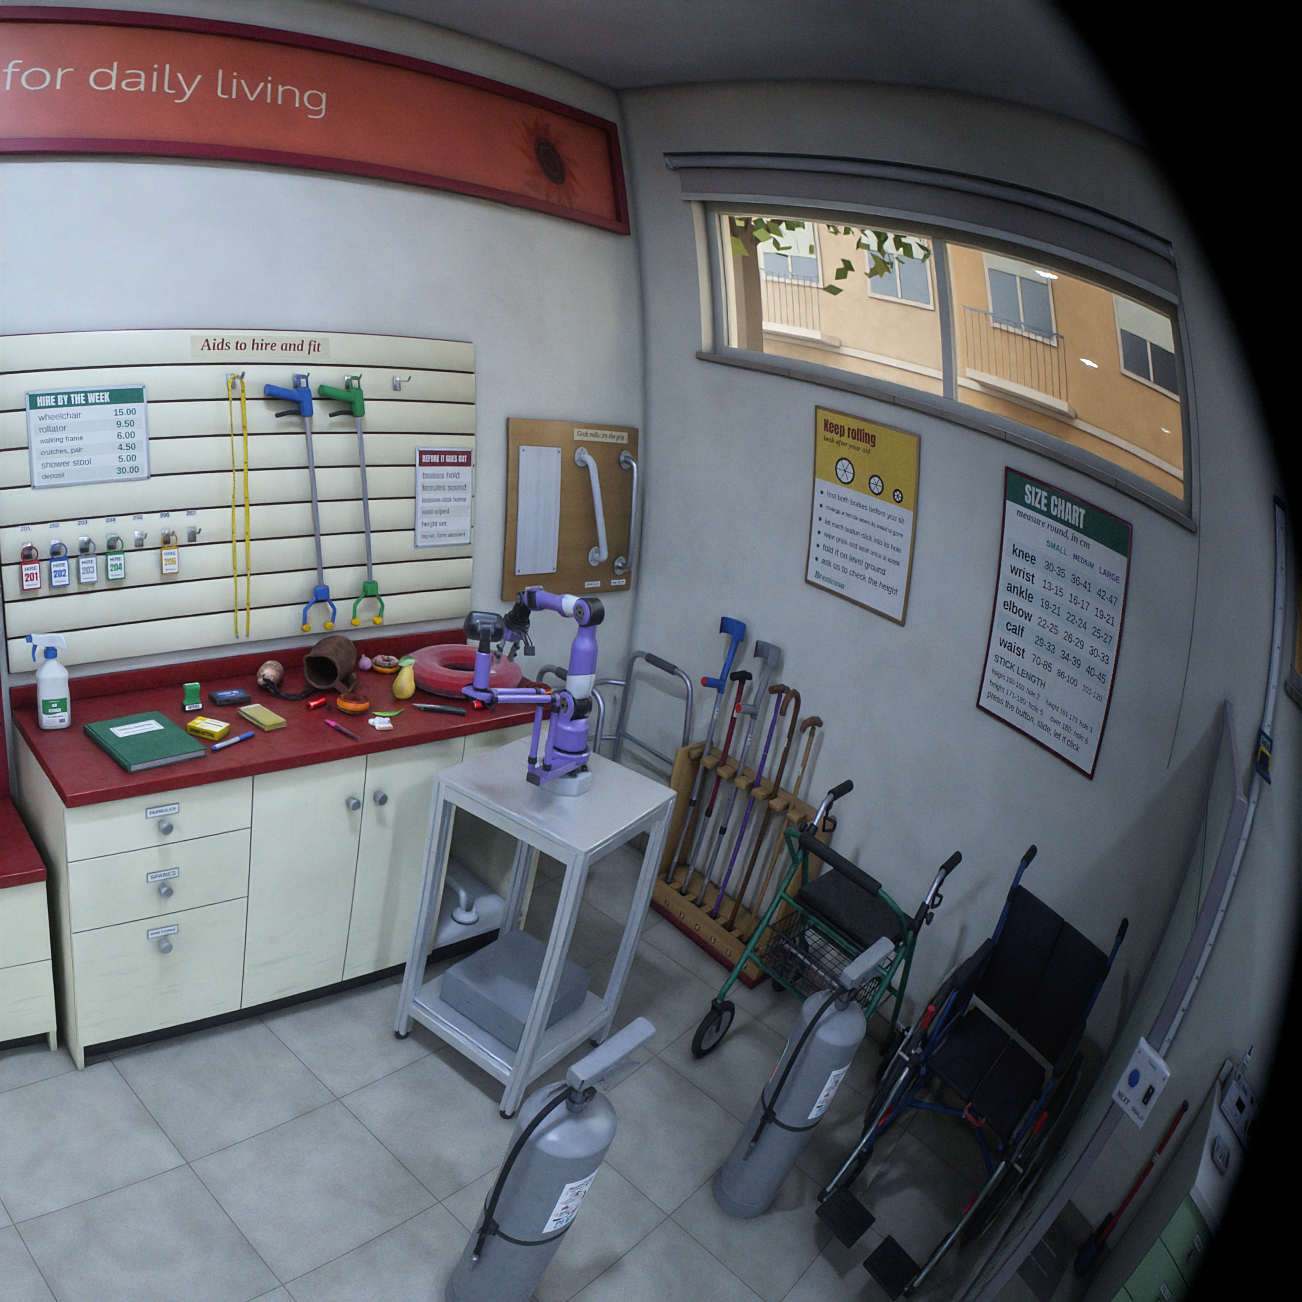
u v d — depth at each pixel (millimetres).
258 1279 1839
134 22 1909
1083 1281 673
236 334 2366
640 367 2720
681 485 2716
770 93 1591
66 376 2314
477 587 2886
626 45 1779
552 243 2462
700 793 2850
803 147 1585
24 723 2548
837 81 1286
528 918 2969
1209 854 415
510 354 2590
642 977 2579
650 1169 1878
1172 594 701
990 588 1458
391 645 2866
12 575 2489
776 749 2480
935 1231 1260
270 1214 2014
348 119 2161
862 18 829
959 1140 1477
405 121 2190
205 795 2273
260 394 2449
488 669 1781
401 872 2539
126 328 2318
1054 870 1270
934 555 1661
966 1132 1486
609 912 2927
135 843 2277
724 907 2695
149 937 2395
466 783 2146
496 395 2635
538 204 2347
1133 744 933
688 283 2363
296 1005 2720
